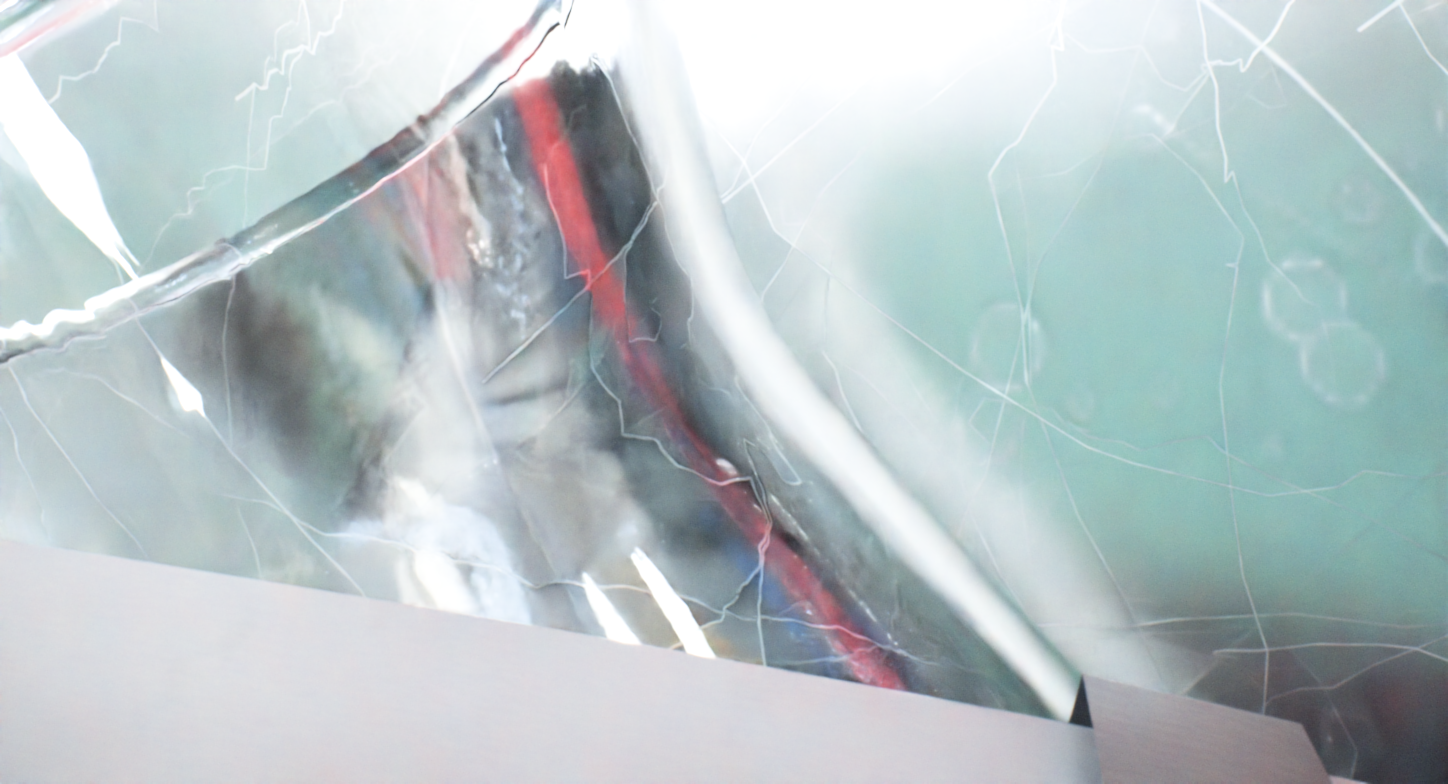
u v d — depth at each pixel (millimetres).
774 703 75
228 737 66
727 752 70
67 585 75
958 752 74
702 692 75
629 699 73
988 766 73
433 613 78
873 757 72
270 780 63
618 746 69
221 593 77
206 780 63
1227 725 78
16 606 73
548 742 69
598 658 77
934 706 78
